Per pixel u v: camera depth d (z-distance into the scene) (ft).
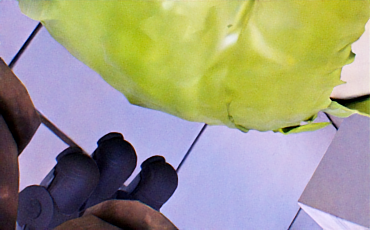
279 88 0.727
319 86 0.724
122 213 0.177
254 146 1.941
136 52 0.707
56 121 1.456
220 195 1.875
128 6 0.690
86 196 0.830
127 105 1.590
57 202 0.816
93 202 0.887
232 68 0.709
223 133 1.840
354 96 0.839
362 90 0.819
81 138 1.511
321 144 2.174
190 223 1.809
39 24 1.401
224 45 0.691
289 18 0.682
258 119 0.782
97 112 1.531
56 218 0.815
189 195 1.788
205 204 1.838
